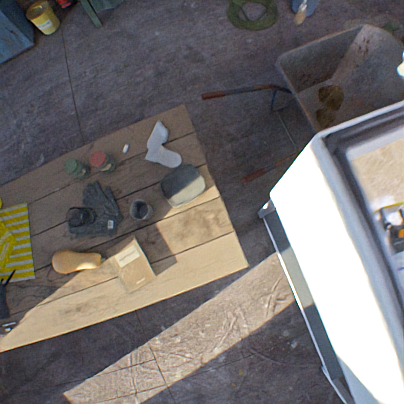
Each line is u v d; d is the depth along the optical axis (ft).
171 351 5.626
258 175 4.406
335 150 1.469
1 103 6.716
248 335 5.676
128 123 6.508
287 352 5.600
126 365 5.566
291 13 7.029
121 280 3.373
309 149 1.586
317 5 7.087
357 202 1.415
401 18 7.043
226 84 6.647
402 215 2.608
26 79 6.822
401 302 1.316
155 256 3.473
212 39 6.887
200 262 3.458
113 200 3.571
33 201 3.616
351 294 1.804
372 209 1.378
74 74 6.791
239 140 6.397
